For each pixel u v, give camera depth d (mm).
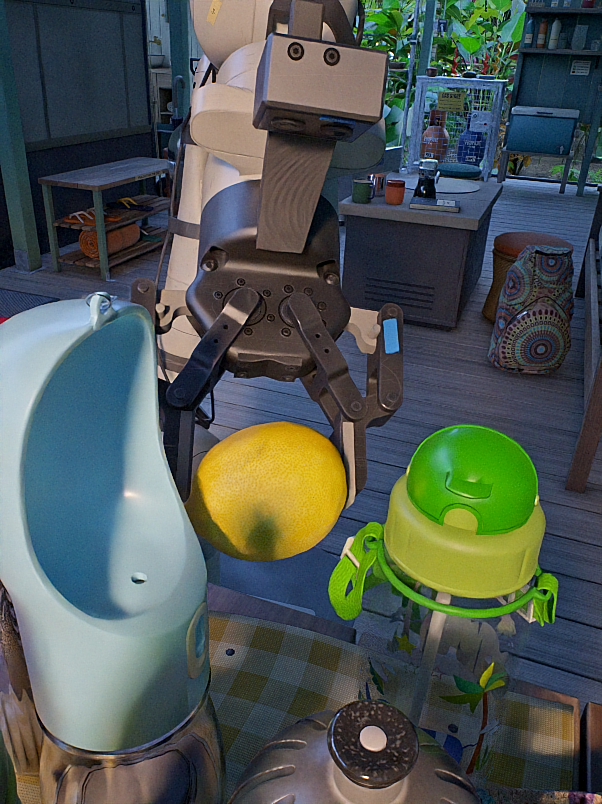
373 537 297
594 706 380
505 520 245
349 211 2788
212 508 269
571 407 2329
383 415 326
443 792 162
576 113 5737
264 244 315
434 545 249
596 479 1934
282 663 396
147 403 234
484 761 300
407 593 262
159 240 3782
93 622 194
